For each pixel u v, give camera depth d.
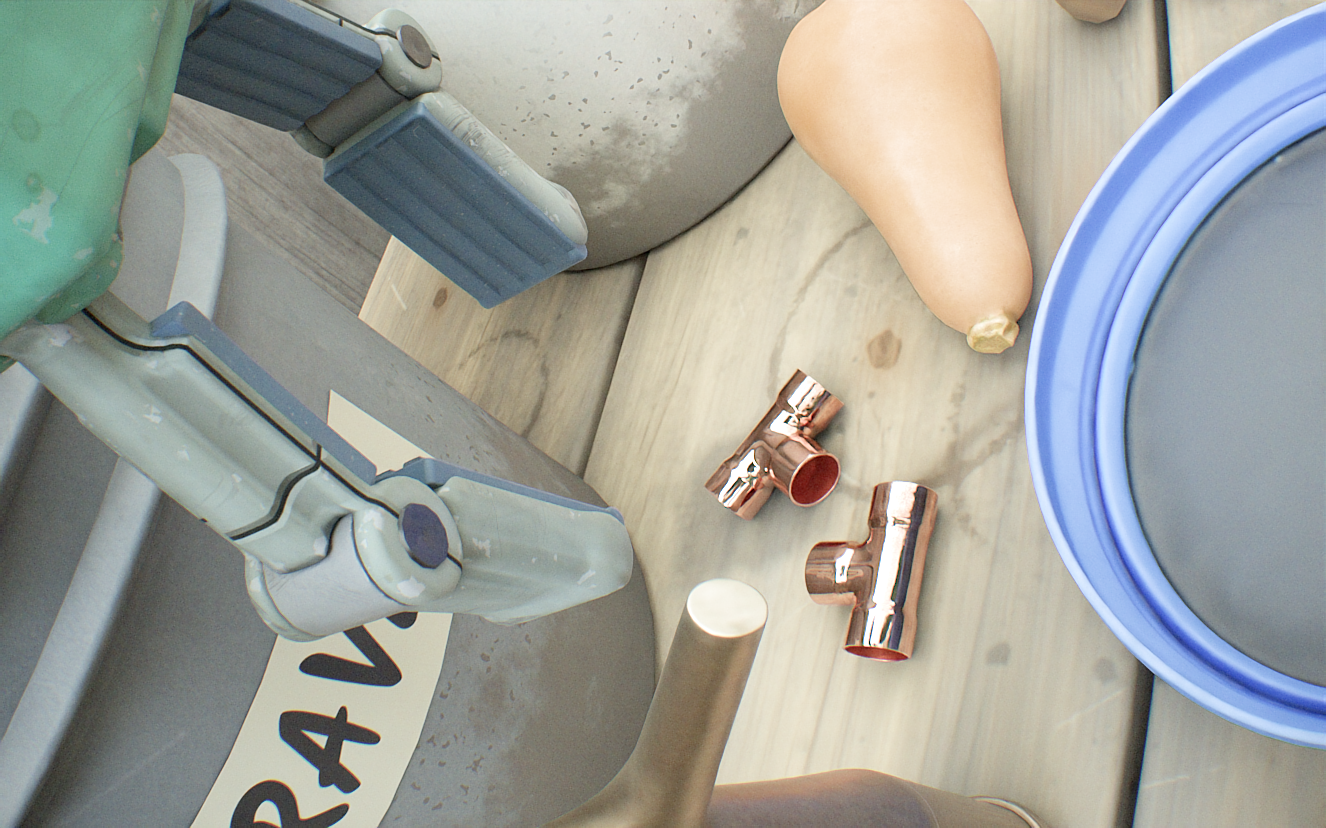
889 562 0.262
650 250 0.429
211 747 0.194
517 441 0.334
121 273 0.208
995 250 0.285
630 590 0.316
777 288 0.370
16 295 0.082
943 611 0.261
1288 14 0.288
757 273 0.381
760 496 0.312
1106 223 0.268
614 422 0.385
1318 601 0.195
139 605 0.186
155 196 0.236
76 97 0.083
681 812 0.133
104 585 0.176
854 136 0.310
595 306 0.431
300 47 0.148
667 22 0.362
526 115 0.368
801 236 0.377
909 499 0.270
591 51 0.357
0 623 0.163
